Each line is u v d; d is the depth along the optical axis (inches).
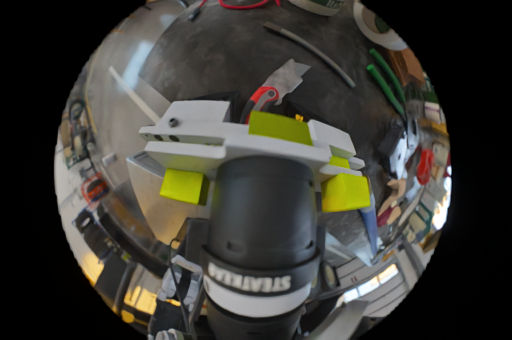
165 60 3.56
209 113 2.21
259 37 3.20
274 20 2.47
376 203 7.11
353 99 4.06
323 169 2.08
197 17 2.09
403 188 4.09
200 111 2.21
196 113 2.17
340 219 8.01
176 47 3.21
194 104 2.29
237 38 3.26
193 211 8.09
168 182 2.41
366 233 9.61
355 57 2.69
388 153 3.95
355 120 4.57
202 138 1.99
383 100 3.40
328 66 3.52
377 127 4.38
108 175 63.51
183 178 2.52
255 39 3.28
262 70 4.13
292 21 2.36
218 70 4.18
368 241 11.08
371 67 2.35
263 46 3.47
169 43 2.92
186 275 5.99
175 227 9.86
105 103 28.69
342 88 3.94
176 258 6.65
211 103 2.35
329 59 3.09
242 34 3.12
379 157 5.17
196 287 5.34
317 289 46.53
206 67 4.08
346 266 104.27
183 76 4.24
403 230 12.19
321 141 2.39
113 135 41.82
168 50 3.21
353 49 2.41
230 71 4.21
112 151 48.18
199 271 7.53
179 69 4.01
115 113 34.47
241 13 2.23
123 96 30.26
